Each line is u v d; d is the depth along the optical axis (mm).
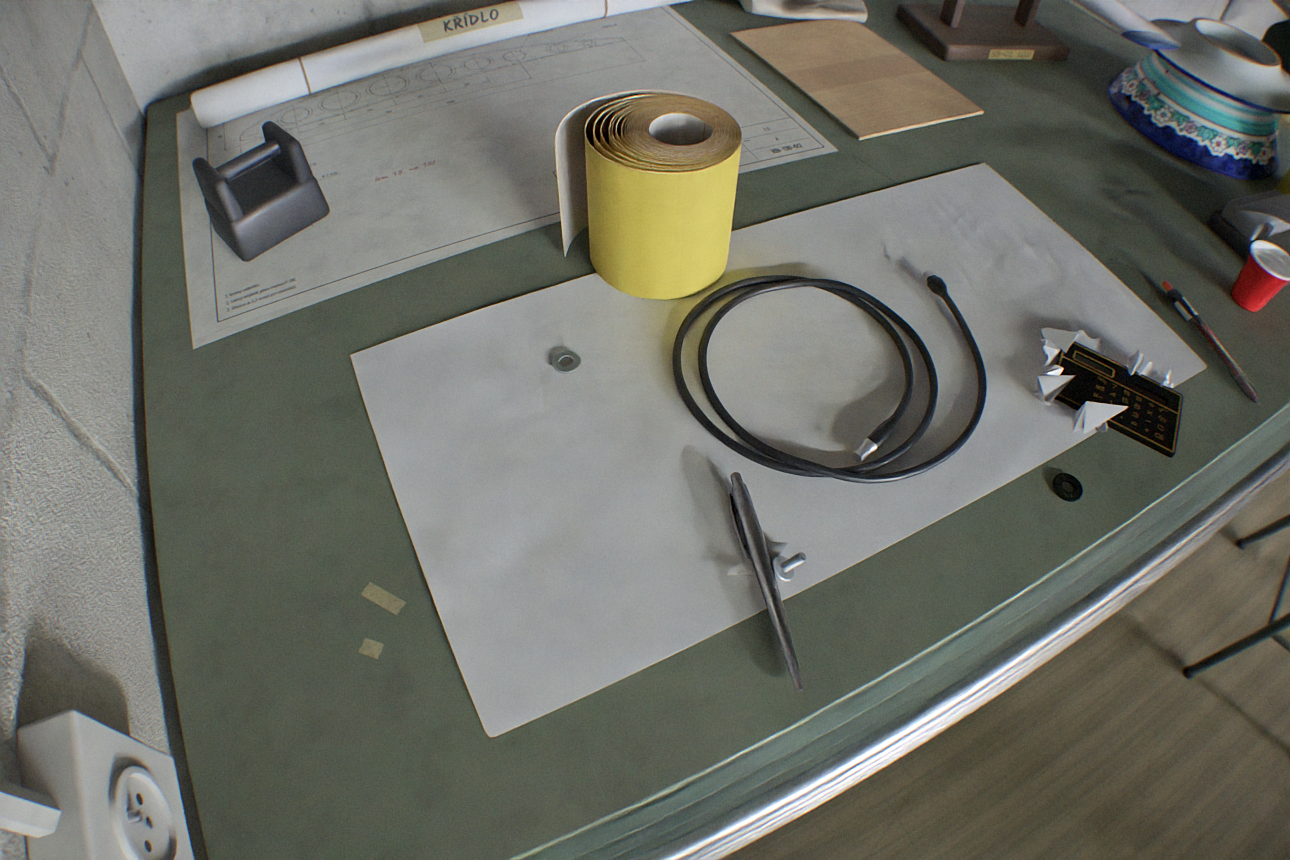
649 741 377
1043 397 505
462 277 581
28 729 241
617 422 497
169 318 557
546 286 575
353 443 486
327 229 617
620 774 366
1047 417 505
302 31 810
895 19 898
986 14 882
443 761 368
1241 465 738
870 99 753
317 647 402
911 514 458
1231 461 614
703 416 494
